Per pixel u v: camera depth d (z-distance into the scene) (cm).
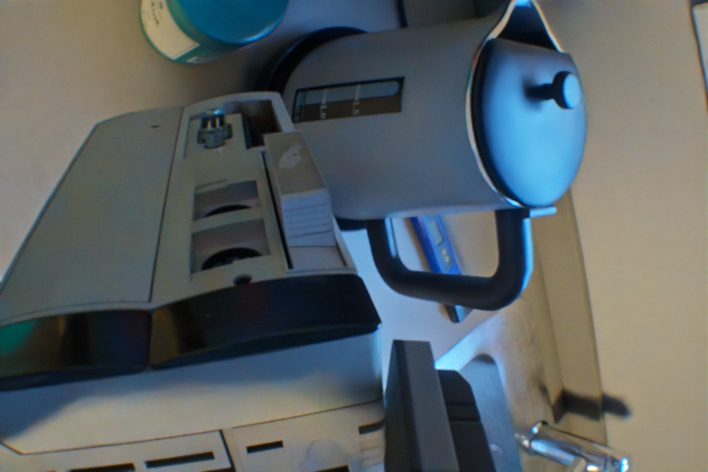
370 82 36.8
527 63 32.5
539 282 72.2
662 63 48.8
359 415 9.5
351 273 10.1
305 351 8.6
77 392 8.0
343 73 39.3
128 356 8.3
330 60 41.4
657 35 47.7
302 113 41.7
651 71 50.1
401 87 34.7
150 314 9.4
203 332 8.6
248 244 11.9
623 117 55.0
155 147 16.8
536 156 33.3
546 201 35.0
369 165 38.4
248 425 9.1
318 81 41.1
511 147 32.0
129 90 39.8
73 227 12.1
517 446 72.9
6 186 35.0
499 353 68.0
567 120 35.1
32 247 11.6
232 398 8.7
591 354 71.6
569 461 68.7
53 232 12.1
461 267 62.8
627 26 49.7
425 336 60.4
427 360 9.8
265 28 36.9
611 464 63.8
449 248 59.0
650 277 61.1
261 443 9.3
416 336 59.6
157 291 9.9
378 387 9.4
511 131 31.9
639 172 56.5
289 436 9.4
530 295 71.2
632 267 62.6
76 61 37.1
